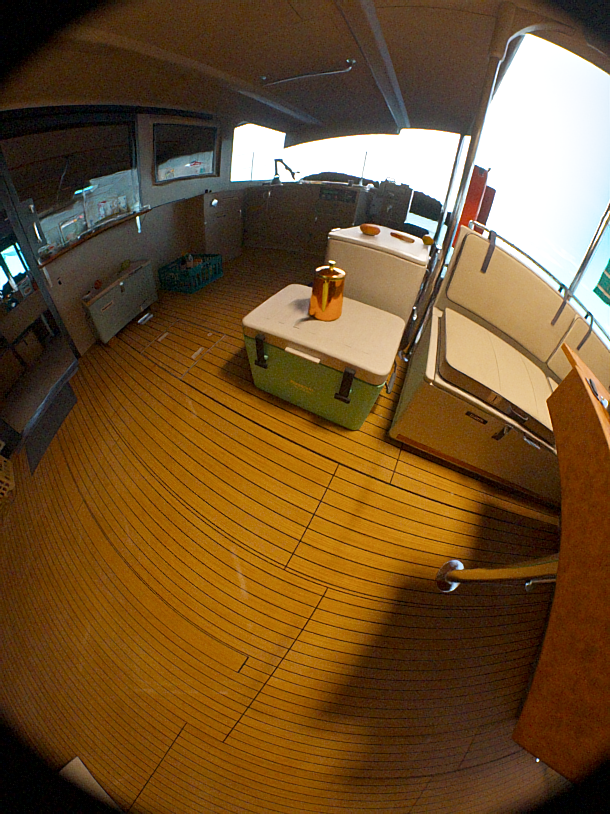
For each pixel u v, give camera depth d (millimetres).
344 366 706
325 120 971
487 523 728
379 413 1033
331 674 317
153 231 1158
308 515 738
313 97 504
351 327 787
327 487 814
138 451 748
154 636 267
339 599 547
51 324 1180
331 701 219
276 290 1615
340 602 539
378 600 546
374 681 287
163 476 717
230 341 1213
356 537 702
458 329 715
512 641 276
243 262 2014
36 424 561
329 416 946
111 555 418
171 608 386
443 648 359
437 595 540
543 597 383
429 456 926
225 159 1157
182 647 282
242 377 1066
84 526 427
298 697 226
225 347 1180
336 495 794
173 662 216
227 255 2002
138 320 1318
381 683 276
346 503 779
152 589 408
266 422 940
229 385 1029
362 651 394
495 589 506
